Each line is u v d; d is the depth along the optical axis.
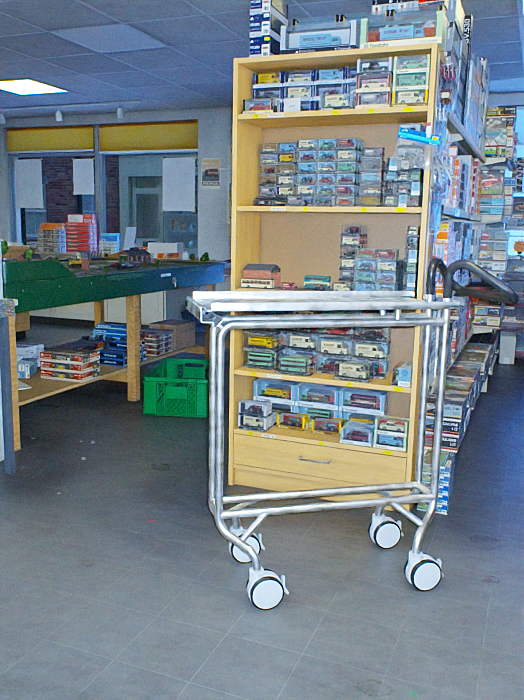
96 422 3.944
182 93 6.678
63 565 2.283
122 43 4.886
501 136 4.536
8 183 8.698
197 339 6.928
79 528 2.564
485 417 4.219
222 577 2.226
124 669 1.755
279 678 1.732
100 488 2.957
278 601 2.041
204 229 7.702
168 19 4.302
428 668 1.783
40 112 7.988
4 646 1.840
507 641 1.908
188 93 6.672
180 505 2.794
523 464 3.374
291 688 1.695
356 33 2.568
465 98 3.219
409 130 2.501
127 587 2.153
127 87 6.444
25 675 1.724
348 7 3.996
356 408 2.943
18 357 4.348
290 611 2.036
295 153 2.928
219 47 4.942
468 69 3.214
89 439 3.629
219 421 2.014
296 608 2.053
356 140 2.740
